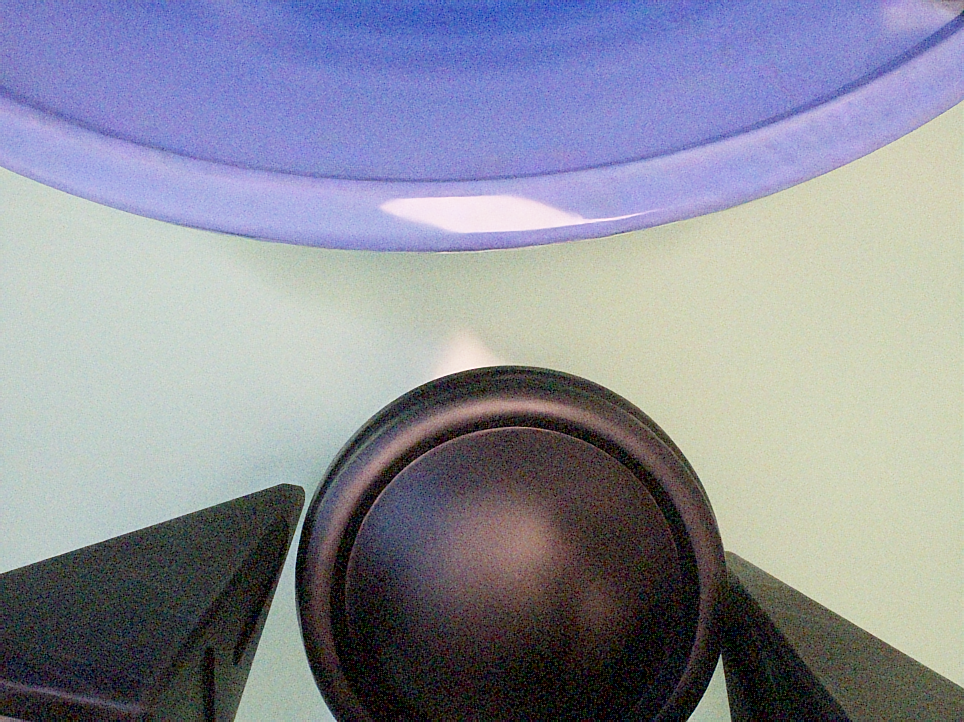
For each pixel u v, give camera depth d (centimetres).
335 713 9.9
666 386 21.2
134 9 12.8
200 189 10.2
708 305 21.2
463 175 10.9
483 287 21.1
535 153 11.2
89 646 6.7
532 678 10.1
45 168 10.1
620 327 21.2
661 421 21.1
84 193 10.2
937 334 21.4
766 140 10.4
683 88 11.9
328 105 12.0
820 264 21.3
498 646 10.0
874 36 11.5
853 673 8.7
